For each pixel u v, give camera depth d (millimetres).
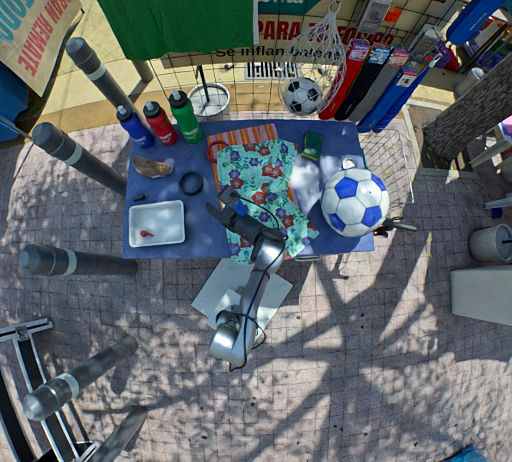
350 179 623
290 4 691
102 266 1119
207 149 836
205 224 820
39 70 1592
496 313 1089
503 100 968
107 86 1148
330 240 813
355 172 633
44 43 1591
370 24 671
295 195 836
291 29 810
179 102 634
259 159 852
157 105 672
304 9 703
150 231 812
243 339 405
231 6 558
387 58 833
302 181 846
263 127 878
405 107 1785
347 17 727
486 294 1187
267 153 856
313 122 886
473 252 1550
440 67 1895
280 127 880
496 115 1087
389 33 763
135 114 699
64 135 847
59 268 792
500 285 1081
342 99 1135
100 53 1890
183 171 850
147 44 662
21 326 1189
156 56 718
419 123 1766
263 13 725
